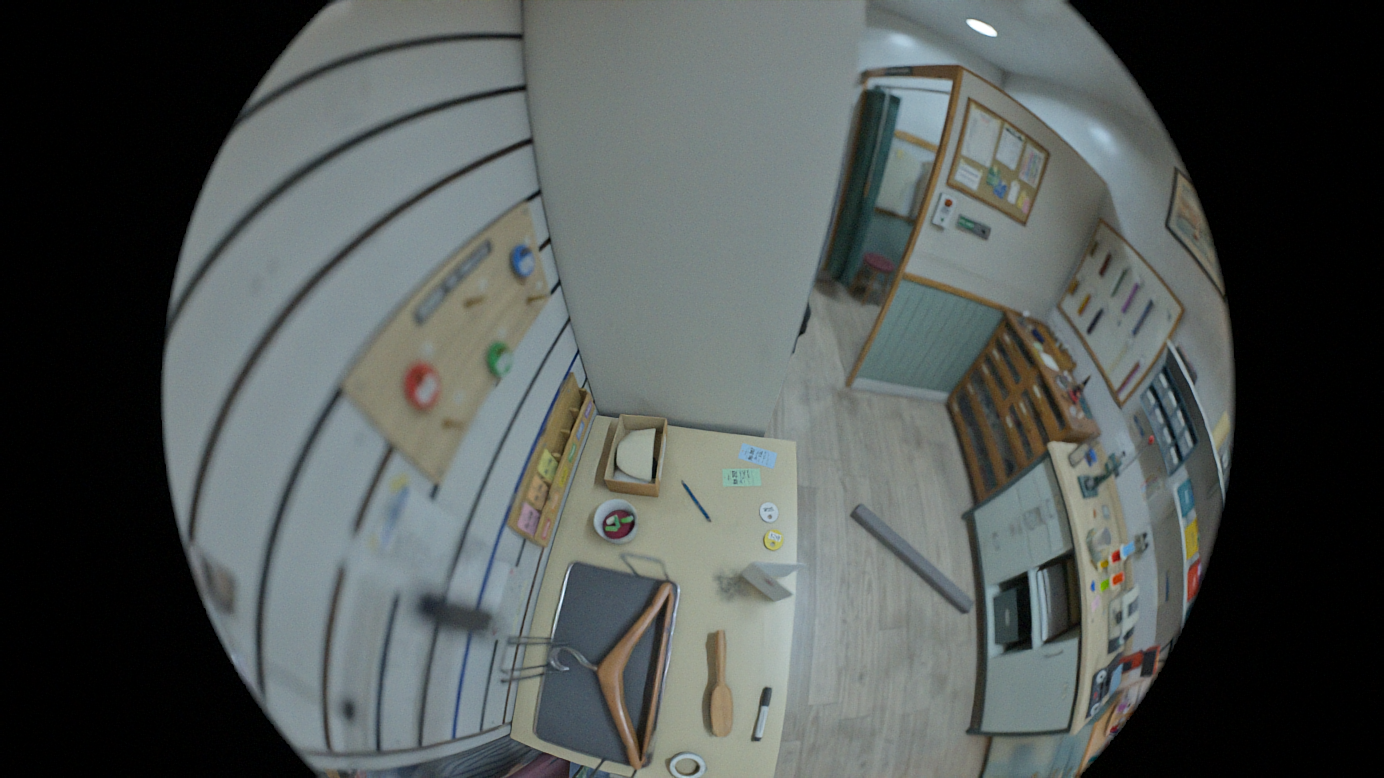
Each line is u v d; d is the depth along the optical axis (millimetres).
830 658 1189
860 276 2923
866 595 1383
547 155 429
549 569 673
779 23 242
